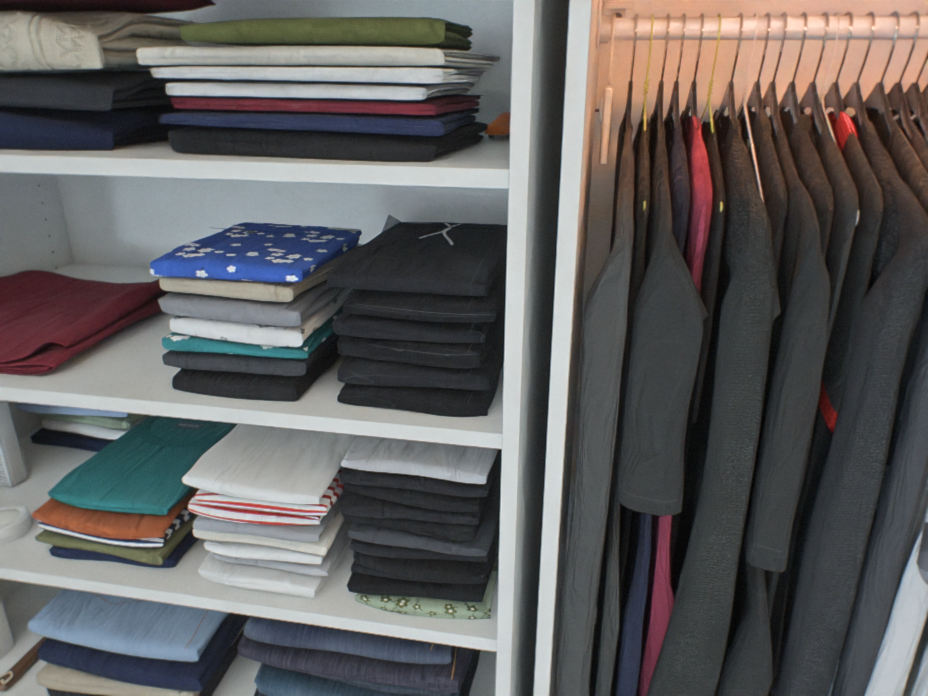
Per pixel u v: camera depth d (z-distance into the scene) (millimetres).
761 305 656
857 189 721
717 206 722
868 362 668
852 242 725
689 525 945
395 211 1275
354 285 777
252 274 781
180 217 1360
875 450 700
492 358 829
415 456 854
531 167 677
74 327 961
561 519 875
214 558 975
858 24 799
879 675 821
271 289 786
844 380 732
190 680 1045
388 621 895
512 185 661
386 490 864
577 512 794
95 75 810
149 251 1399
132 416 1284
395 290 772
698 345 696
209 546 963
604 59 1122
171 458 1065
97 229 1404
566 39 1045
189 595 939
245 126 716
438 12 1143
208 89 720
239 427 1033
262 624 994
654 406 728
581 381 738
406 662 966
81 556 997
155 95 844
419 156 705
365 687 993
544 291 973
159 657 1063
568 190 653
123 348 996
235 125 717
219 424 1169
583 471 773
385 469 844
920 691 802
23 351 941
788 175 728
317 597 936
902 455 702
